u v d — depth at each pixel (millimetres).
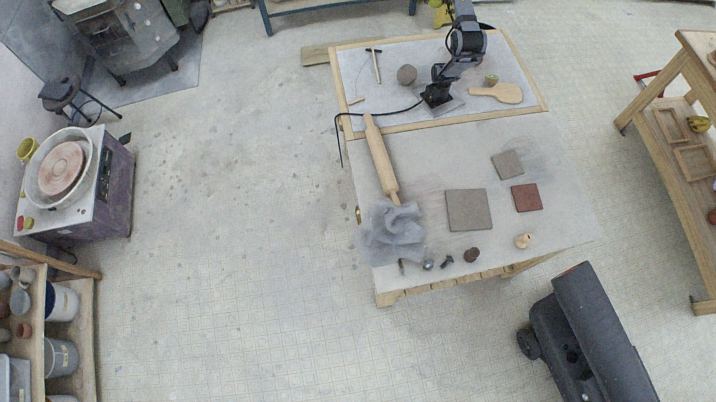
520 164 1199
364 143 1239
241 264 1897
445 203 1153
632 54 2552
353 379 1672
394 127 1265
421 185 1178
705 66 1399
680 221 1974
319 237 1958
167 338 1729
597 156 2157
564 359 1450
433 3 1192
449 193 1157
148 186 2079
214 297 1824
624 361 1233
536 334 1584
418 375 1678
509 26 2612
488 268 1073
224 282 1857
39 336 1269
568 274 1408
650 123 1975
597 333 1304
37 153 1588
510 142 1243
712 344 1654
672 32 2714
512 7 2711
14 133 1639
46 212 1552
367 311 1805
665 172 1879
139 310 1782
